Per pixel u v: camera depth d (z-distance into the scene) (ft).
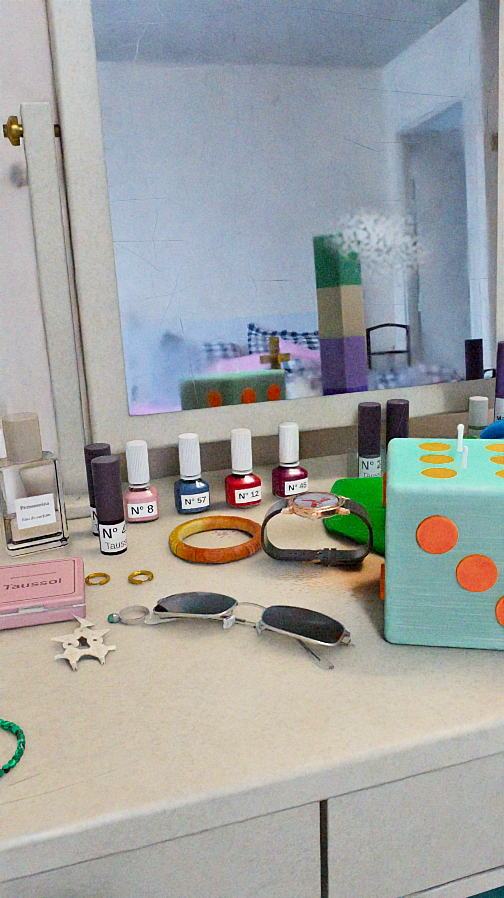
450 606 1.374
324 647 1.430
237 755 1.144
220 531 2.006
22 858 1.006
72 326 2.078
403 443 1.577
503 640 1.374
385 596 1.404
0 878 1.004
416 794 1.321
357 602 1.597
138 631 1.515
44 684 1.346
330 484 2.339
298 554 1.789
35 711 1.269
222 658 1.407
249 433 2.130
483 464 1.420
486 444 1.547
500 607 1.348
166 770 1.117
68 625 1.549
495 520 1.312
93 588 1.708
